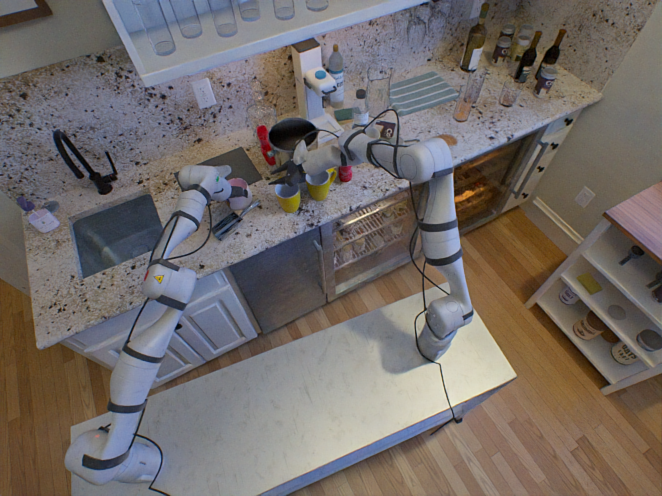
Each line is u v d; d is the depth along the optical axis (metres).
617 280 1.594
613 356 1.884
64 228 1.428
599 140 1.909
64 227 1.431
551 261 2.360
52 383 2.024
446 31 1.856
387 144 0.948
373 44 1.709
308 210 1.449
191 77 1.427
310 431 1.158
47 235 1.412
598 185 2.015
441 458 1.797
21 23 1.101
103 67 1.264
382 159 0.985
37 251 1.375
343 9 1.292
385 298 2.249
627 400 1.917
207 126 1.611
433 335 1.093
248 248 1.362
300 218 1.430
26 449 1.856
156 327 0.907
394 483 1.747
